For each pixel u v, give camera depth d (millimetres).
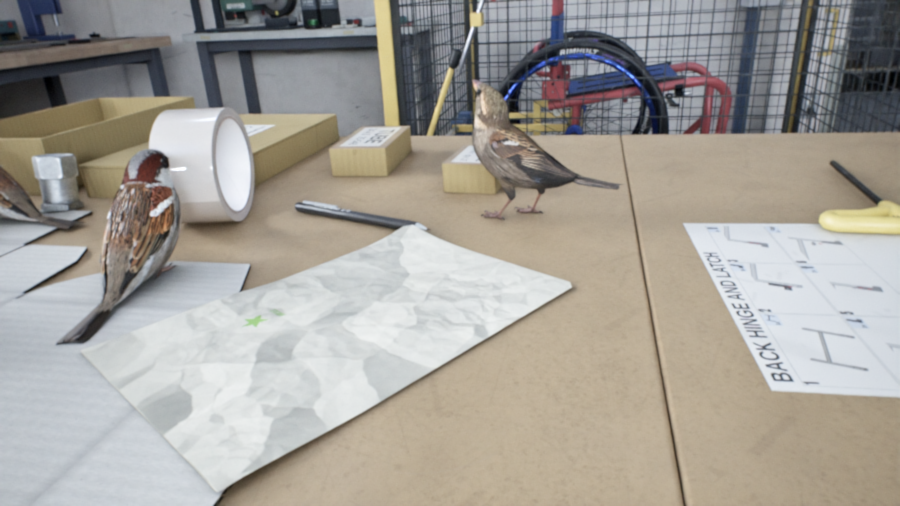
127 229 405
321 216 540
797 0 2825
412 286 399
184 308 383
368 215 510
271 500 237
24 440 273
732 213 496
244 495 240
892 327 328
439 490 237
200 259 463
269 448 257
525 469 245
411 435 267
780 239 442
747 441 254
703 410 273
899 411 267
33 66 2281
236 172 566
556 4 1993
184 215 507
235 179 565
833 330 328
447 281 403
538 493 233
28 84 3025
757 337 325
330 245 476
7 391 309
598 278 399
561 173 475
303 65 3403
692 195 542
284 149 691
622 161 656
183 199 493
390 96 1758
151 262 408
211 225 532
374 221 506
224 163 565
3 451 267
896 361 300
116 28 3546
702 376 296
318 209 536
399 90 1756
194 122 491
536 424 269
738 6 2879
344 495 237
